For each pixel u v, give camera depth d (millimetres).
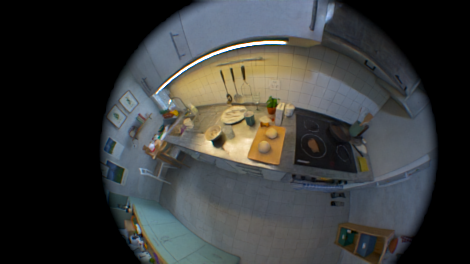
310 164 491
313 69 370
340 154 520
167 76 180
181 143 589
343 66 259
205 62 354
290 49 286
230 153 535
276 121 604
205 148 556
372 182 414
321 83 442
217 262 396
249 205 1124
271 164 500
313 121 674
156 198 816
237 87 610
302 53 292
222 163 841
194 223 863
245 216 1039
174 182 1182
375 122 415
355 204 883
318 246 724
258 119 683
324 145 557
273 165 497
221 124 671
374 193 589
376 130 413
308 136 593
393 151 230
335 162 492
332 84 412
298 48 268
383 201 388
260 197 1186
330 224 897
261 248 780
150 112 613
